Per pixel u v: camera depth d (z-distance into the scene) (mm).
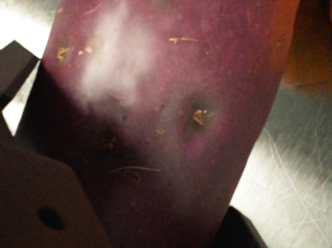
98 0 80
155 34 76
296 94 145
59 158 80
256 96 86
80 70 79
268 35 85
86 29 80
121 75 77
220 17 78
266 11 83
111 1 78
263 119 94
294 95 145
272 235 149
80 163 79
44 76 86
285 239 151
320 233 153
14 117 129
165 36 76
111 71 78
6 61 74
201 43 77
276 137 145
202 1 77
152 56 76
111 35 78
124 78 77
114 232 80
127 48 77
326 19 144
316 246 153
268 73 88
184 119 79
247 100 84
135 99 77
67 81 80
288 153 147
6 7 125
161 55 76
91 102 78
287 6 89
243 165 94
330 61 146
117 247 81
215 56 78
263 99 89
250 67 83
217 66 79
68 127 80
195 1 77
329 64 146
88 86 78
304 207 150
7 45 83
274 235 150
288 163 147
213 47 78
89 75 78
